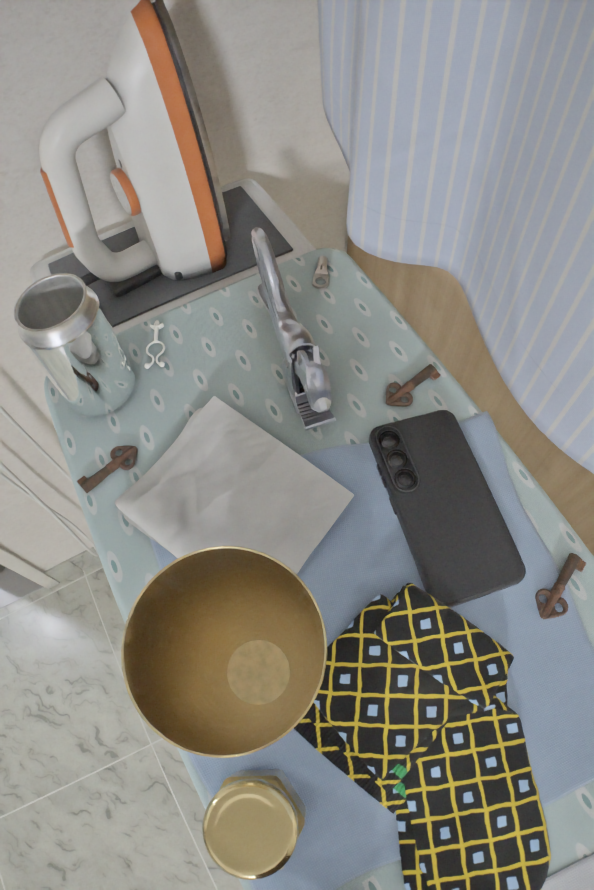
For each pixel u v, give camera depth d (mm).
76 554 1210
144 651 235
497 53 191
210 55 489
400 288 737
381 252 307
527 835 287
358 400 443
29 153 479
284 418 438
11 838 991
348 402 443
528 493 399
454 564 362
